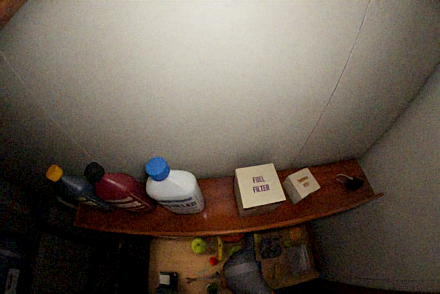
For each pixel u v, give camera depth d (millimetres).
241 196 327
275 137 348
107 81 201
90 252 1131
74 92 202
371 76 206
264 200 316
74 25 122
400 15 102
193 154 381
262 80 228
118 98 230
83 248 1072
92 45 151
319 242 761
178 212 392
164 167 243
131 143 329
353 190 407
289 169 488
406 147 282
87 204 347
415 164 250
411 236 228
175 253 823
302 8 136
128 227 392
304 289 950
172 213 420
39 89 176
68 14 108
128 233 349
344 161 483
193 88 233
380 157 391
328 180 444
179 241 872
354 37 155
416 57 147
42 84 171
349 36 155
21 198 606
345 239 544
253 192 330
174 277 718
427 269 138
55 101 206
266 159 426
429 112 195
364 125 327
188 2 133
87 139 303
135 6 127
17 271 292
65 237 832
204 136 329
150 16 140
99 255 1124
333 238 636
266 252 791
